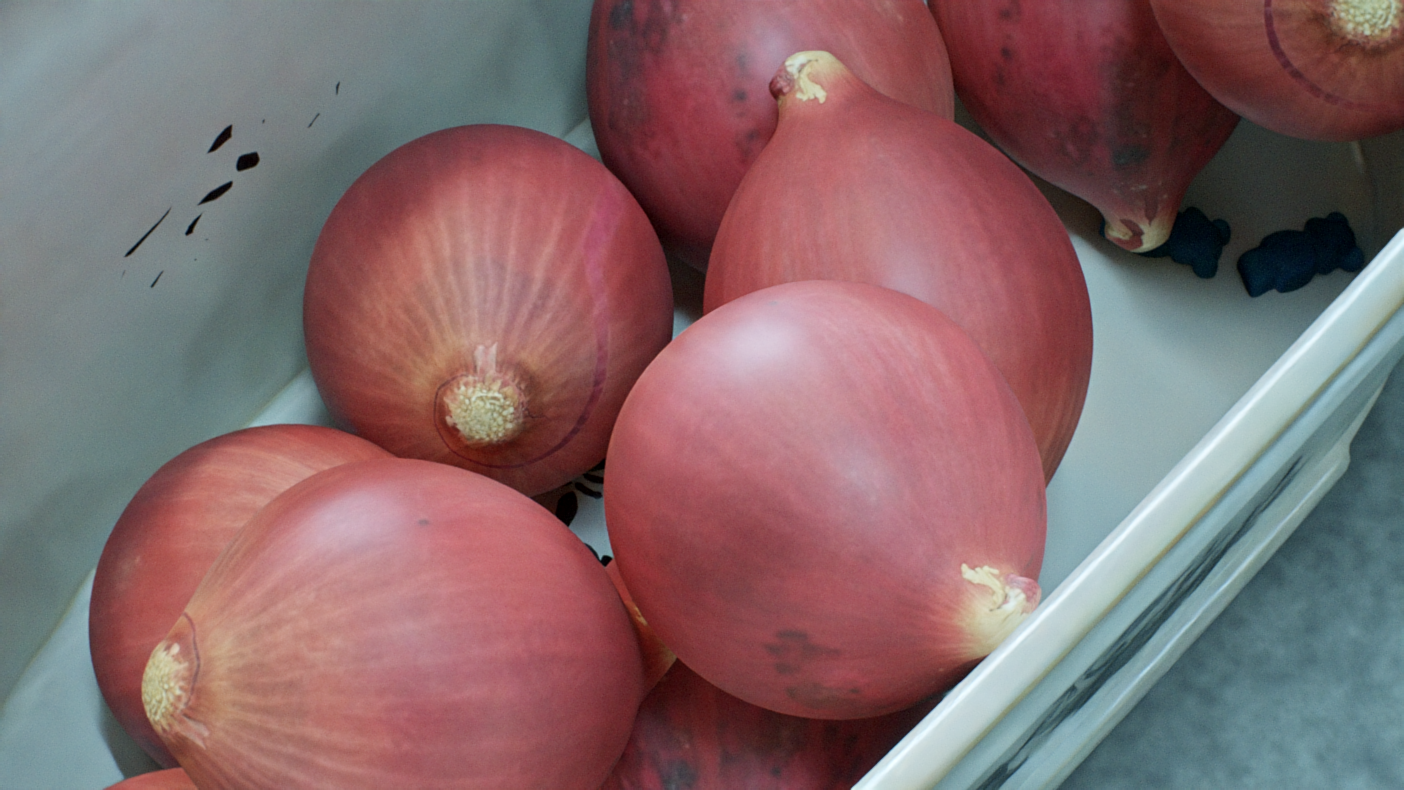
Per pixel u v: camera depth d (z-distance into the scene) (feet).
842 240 2.043
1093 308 2.377
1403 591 2.337
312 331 2.177
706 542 1.836
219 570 1.871
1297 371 1.778
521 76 2.354
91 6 1.983
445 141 2.180
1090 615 1.720
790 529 1.814
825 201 2.058
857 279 2.033
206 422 2.304
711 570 1.837
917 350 1.860
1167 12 2.104
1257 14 2.036
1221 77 2.093
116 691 2.096
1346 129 2.090
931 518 1.814
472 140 2.176
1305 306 2.376
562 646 1.857
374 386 2.135
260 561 1.852
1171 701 2.304
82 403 2.188
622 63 2.240
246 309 2.268
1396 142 2.373
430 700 1.813
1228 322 2.371
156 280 2.178
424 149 2.177
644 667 1.972
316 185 2.251
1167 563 1.805
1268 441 1.763
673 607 1.869
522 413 2.096
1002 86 2.277
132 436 2.248
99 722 2.247
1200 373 2.354
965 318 2.031
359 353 2.137
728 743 2.002
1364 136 2.109
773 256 2.062
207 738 1.828
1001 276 2.044
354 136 2.252
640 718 2.023
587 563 1.914
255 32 2.110
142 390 2.230
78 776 2.231
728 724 2.003
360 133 2.255
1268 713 2.299
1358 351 1.789
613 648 1.898
